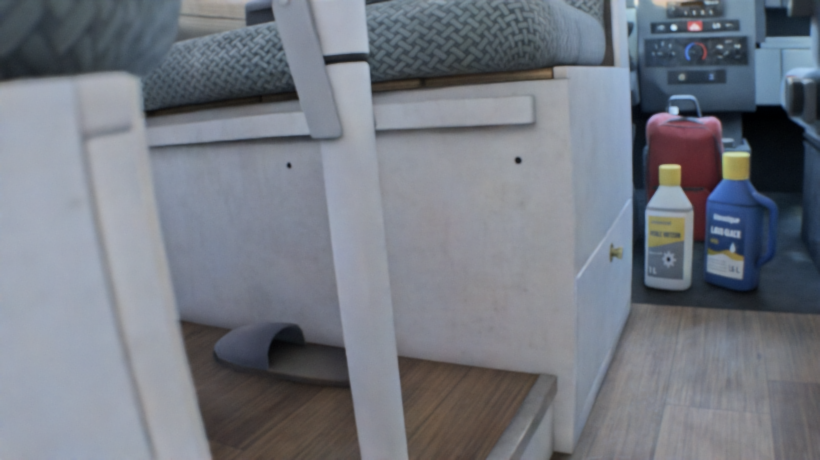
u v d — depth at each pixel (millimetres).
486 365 757
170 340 142
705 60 1867
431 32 620
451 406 672
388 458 475
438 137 705
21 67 119
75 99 117
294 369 767
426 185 729
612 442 749
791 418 735
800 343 940
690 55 1877
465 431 619
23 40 115
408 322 792
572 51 692
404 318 794
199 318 982
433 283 760
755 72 1810
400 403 478
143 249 134
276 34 715
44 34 119
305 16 393
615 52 968
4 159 102
